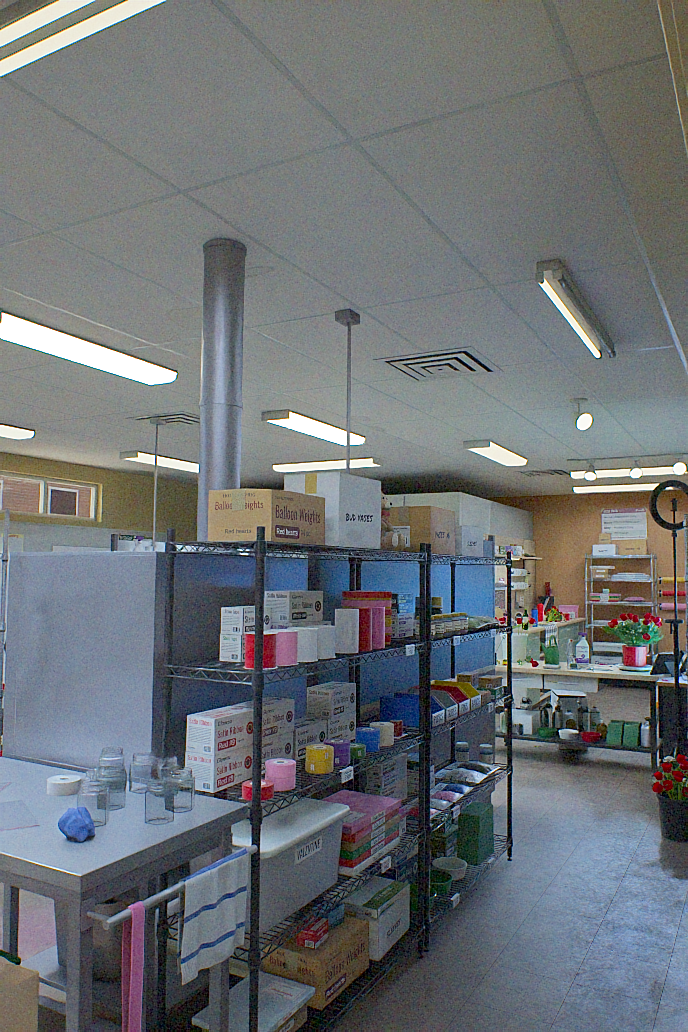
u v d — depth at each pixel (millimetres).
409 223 2630
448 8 1611
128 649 2342
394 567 3828
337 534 2614
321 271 3061
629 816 4847
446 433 6551
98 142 2138
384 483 10201
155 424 6039
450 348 4088
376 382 4834
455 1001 2710
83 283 3204
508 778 4116
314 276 3114
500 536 9977
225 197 2457
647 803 5127
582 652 6567
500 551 9371
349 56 1771
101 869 1590
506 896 3622
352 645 2649
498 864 4030
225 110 1987
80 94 1918
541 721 6667
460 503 8807
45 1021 2159
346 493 2663
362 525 2753
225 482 2708
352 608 2758
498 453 7144
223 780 2257
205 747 2239
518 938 3194
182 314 3587
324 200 2473
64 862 1608
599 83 1854
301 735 2644
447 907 3498
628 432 6403
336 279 3143
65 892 1611
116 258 2945
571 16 1627
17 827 1822
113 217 2600
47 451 7740
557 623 9668
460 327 3738
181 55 1770
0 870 1711
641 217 2556
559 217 2568
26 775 2292
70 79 1858
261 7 1614
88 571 2445
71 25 1612
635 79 1835
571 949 3097
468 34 1691
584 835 4488
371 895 2906
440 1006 2677
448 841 3809
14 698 2569
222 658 2385
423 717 3095
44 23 1560
